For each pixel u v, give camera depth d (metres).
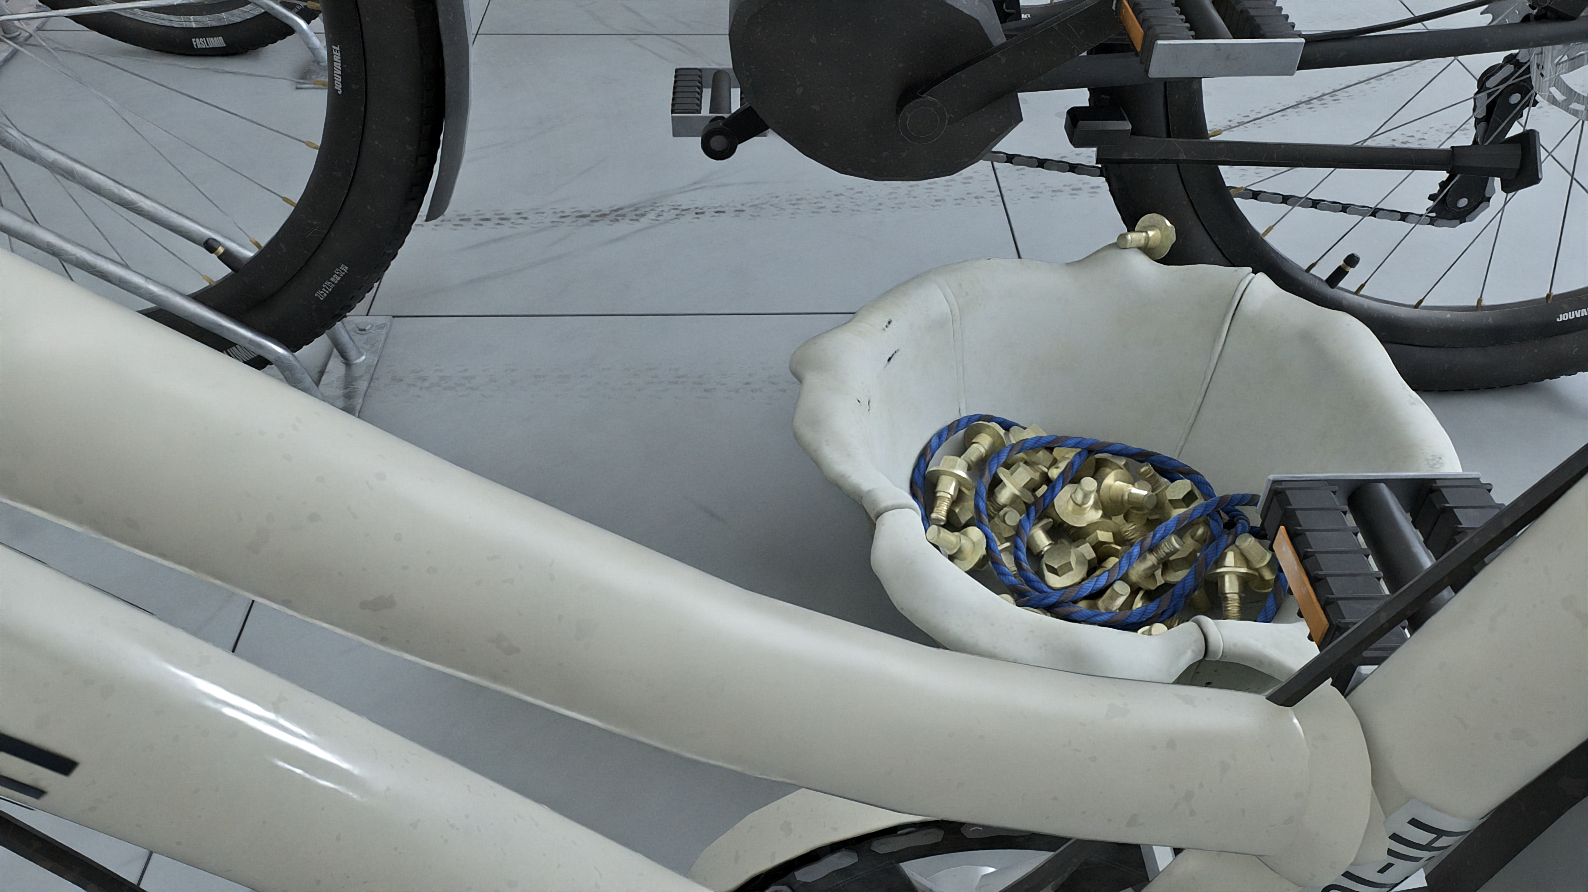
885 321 0.834
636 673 0.197
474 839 0.243
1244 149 0.833
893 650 0.221
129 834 0.215
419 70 0.828
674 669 0.199
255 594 0.180
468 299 1.142
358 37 0.820
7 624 0.198
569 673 0.194
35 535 0.913
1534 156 0.800
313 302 0.944
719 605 0.207
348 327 1.099
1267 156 0.831
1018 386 0.919
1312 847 0.231
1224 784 0.227
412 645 0.188
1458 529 0.434
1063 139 1.384
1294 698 0.239
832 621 0.221
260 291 0.951
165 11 1.474
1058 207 1.275
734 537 0.919
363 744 0.235
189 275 1.165
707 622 0.203
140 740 0.208
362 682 0.817
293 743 0.224
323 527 0.175
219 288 0.957
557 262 1.189
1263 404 0.869
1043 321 0.901
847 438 0.745
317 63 1.488
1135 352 0.907
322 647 0.838
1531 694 0.209
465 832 0.243
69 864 0.226
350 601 0.181
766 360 1.079
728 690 0.203
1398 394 0.792
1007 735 0.220
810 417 0.761
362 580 0.179
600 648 0.194
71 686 0.202
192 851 0.218
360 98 0.849
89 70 1.477
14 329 0.159
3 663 0.197
